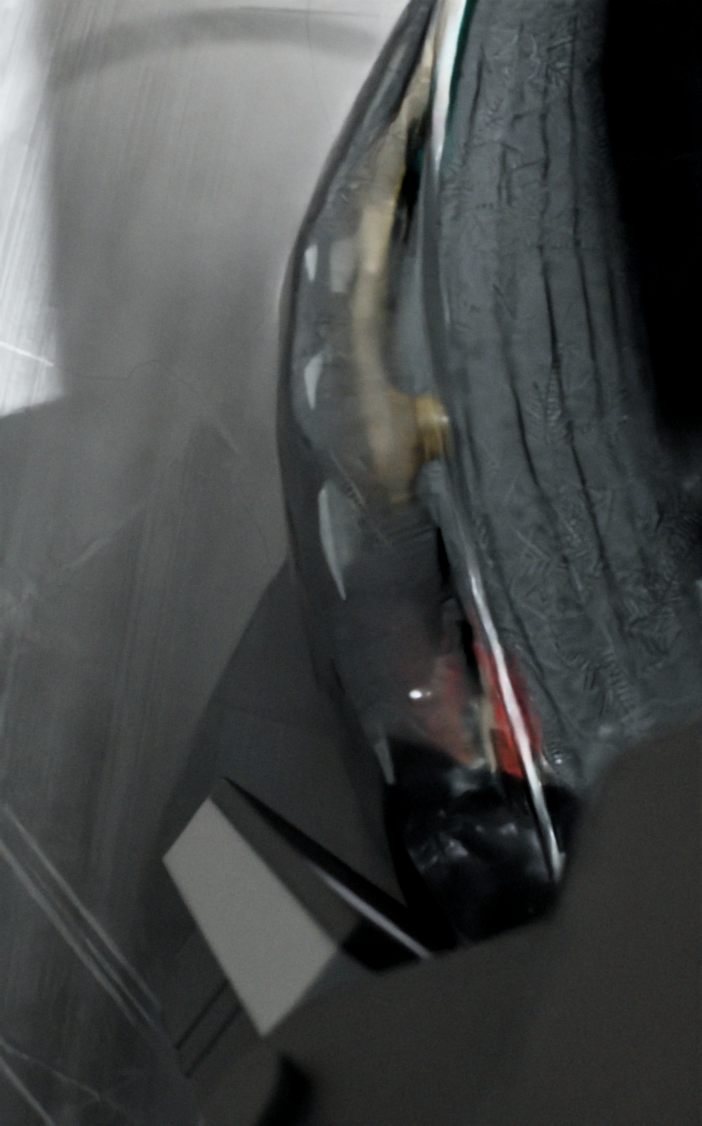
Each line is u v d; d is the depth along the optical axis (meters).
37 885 0.120
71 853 0.121
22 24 0.140
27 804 0.121
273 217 0.140
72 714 0.124
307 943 0.061
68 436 0.130
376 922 0.061
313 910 0.062
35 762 0.122
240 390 0.134
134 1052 0.118
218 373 0.134
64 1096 0.116
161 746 0.125
